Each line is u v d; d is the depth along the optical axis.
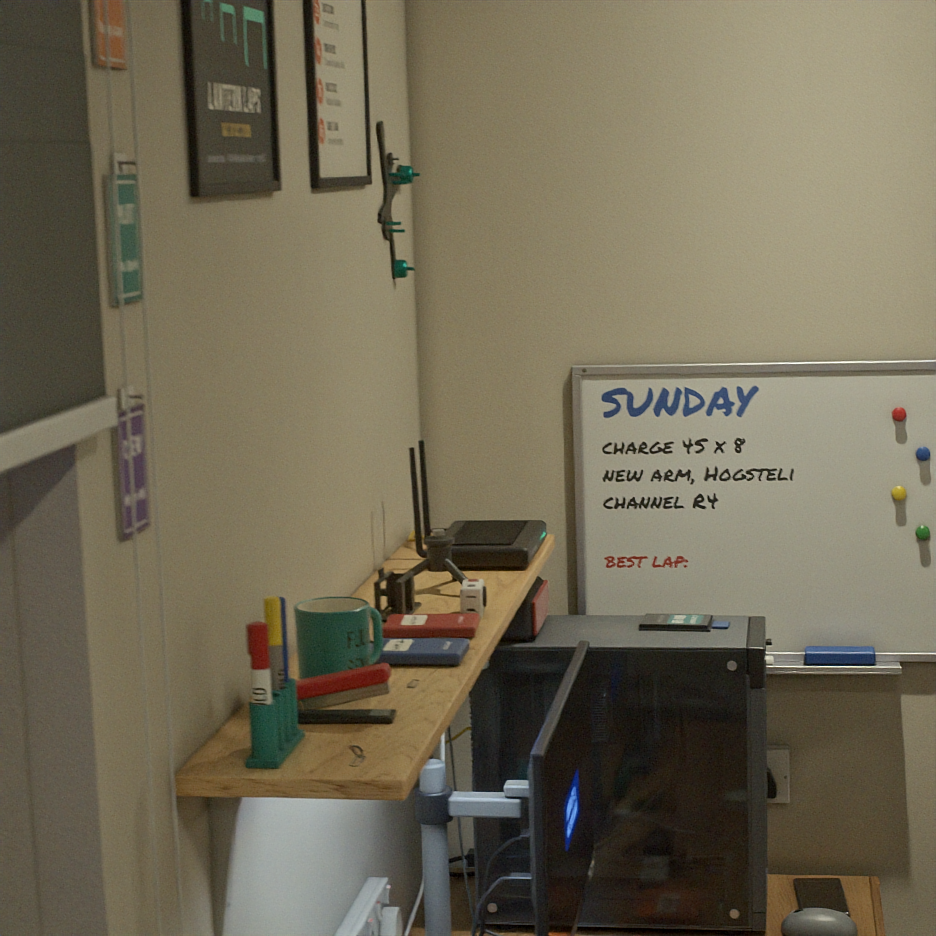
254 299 2.143
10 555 1.621
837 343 2.983
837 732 3.073
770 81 2.939
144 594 1.769
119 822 1.696
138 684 1.750
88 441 1.630
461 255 3.051
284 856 2.248
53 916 1.668
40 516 1.615
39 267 1.476
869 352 2.977
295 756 1.886
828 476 3.004
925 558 3.000
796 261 2.974
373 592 2.606
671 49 2.955
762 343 3.000
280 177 2.217
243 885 2.078
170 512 1.846
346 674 1.992
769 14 2.925
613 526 3.068
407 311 3.006
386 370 2.845
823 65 2.924
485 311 3.059
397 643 2.255
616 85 2.975
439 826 2.528
